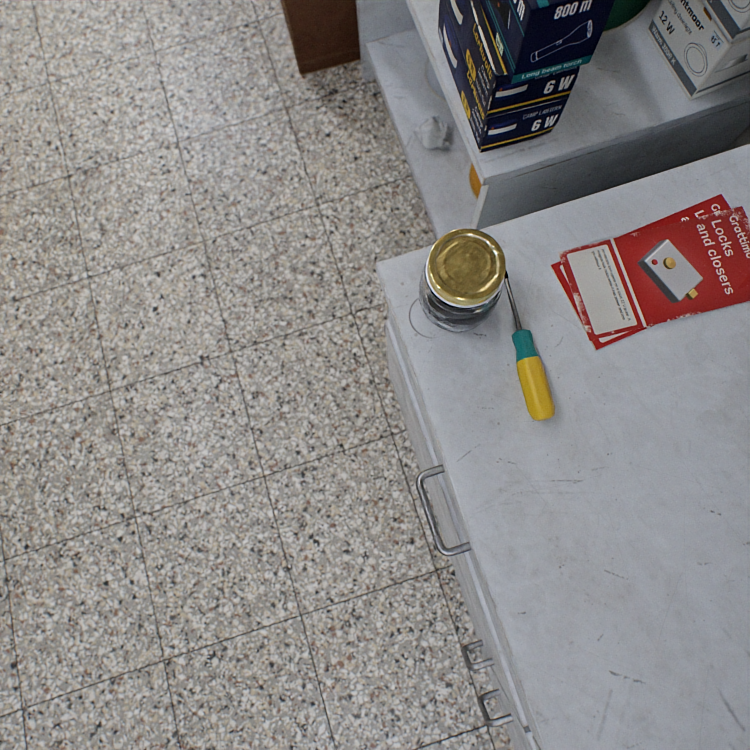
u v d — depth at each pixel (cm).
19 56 148.2
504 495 53.1
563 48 54.1
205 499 117.2
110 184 137.3
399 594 110.7
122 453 120.5
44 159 140.0
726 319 56.2
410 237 129.7
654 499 52.3
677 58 70.8
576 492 52.8
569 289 57.5
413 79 126.4
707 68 67.0
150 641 110.8
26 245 134.2
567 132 71.4
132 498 118.0
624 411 54.5
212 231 132.6
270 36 145.8
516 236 59.6
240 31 146.7
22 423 123.3
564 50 54.4
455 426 54.9
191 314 127.7
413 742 104.2
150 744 106.3
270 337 125.4
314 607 110.9
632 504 52.3
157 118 141.3
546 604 50.5
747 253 57.4
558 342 56.5
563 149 70.8
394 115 124.4
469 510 52.9
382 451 117.8
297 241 130.9
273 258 130.1
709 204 59.0
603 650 49.4
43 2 152.2
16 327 129.1
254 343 125.2
